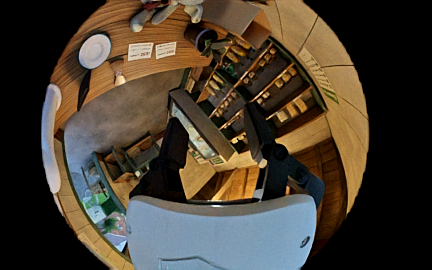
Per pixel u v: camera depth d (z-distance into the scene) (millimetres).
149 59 291
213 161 1978
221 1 98
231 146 1857
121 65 206
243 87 1300
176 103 1749
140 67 292
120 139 1732
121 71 235
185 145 93
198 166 3334
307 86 552
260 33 219
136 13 75
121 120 1380
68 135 402
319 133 734
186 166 3163
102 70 160
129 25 102
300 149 1075
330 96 242
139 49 215
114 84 245
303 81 668
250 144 72
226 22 156
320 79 270
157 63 339
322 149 729
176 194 57
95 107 726
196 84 1944
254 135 57
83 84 101
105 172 1214
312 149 893
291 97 800
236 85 1111
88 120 711
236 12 115
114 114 1140
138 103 1441
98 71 148
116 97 960
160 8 93
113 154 1623
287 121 1098
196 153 2523
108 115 1037
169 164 65
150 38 205
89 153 1013
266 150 51
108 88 239
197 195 2865
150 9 78
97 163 1090
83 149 816
